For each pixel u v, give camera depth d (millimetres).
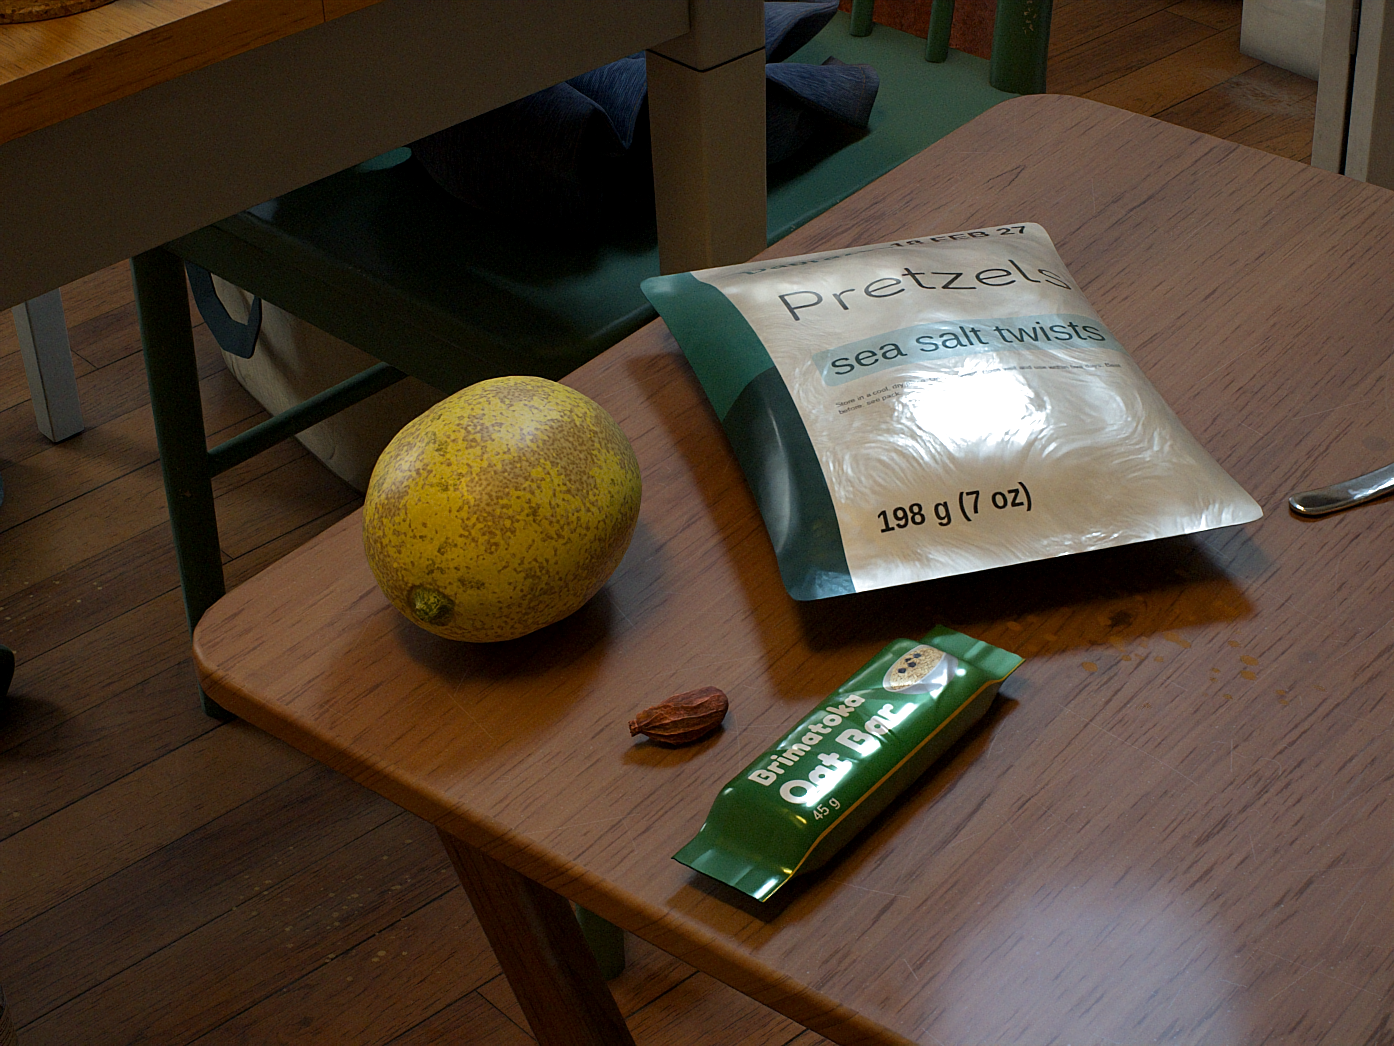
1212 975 633
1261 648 743
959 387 784
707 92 1233
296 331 1961
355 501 2017
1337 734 709
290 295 1489
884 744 683
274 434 1723
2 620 1903
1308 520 796
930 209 977
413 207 1444
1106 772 700
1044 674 737
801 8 1462
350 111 1097
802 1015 640
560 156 1343
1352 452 827
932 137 1492
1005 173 1000
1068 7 2769
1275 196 977
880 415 776
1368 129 2128
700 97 1234
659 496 822
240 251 1508
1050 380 789
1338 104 2146
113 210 1035
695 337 849
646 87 1349
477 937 1602
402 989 1566
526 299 1350
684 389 875
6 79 930
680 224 1291
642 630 763
